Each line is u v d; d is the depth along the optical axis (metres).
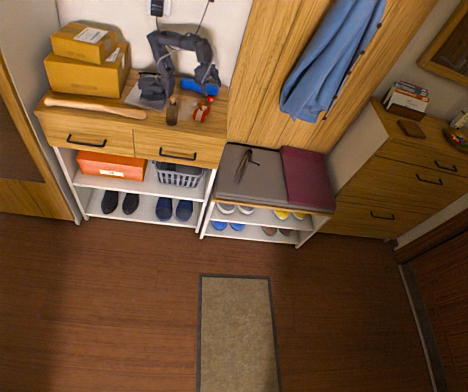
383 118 1.057
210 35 0.950
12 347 1.031
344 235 1.826
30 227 1.349
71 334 1.126
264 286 1.471
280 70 1.049
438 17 0.849
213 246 1.549
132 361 1.128
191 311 1.314
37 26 0.747
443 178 1.210
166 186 1.278
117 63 0.837
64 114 0.815
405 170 1.165
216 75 0.821
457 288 1.337
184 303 1.329
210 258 1.502
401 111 1.084
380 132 1.073
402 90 1.047
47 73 0.802
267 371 1.224
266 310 1.396
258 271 1.524
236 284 1.441
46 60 0.770
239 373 1.193
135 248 1.431
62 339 1.105
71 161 1.127
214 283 1.416
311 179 1.337
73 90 0.866
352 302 1.545
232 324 1.315
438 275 1.477
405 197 1.350
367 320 1.499
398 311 1.578
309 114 1.115
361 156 1.183
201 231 1.494
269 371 1.225
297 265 1.605
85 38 0.772
